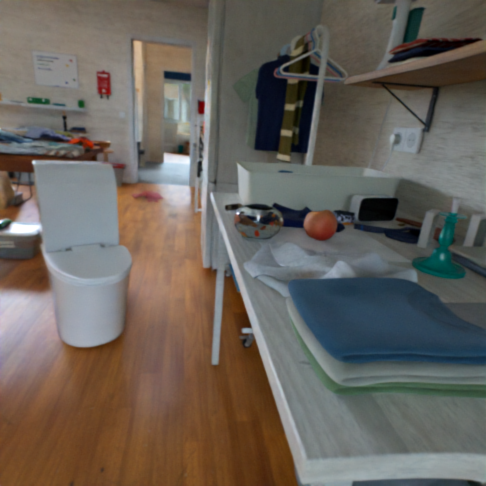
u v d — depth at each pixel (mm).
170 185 5989
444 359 374
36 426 1269
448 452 324
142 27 5200
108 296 1518
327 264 647
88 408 1357
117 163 5714
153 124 8709
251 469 1165
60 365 1573
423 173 1215
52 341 1731
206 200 2444
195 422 1328
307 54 1466
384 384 375
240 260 728
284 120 1817
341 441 324
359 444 322
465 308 590
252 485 1115
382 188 1200
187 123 11918
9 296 2109
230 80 2213
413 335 394
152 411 1363
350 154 1744
